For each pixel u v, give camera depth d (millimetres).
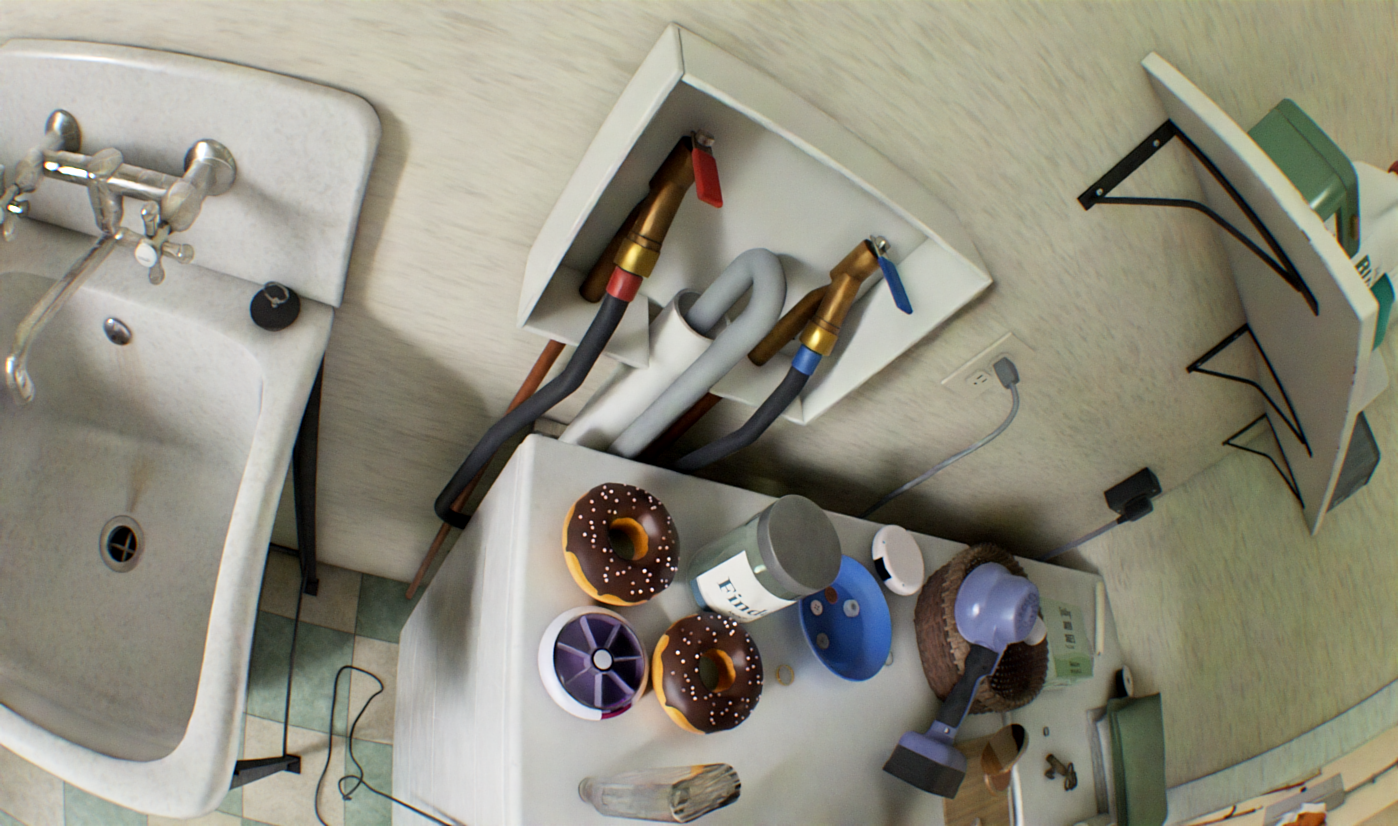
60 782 483
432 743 627
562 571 467
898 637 646
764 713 500
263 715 889
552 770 378
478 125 386
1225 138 241
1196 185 400
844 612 611
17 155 221
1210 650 874
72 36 184
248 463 386
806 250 504
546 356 562
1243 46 249
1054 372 676
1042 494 1004
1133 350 636
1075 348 634
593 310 497
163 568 489
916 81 364
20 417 362
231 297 429
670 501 563
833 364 567
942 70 353
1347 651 528
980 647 537
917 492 946
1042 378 687
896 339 500
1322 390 297
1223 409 778
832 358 570
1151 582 1074
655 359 523
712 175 355
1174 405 758
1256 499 860
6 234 204
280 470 403
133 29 218
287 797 829
